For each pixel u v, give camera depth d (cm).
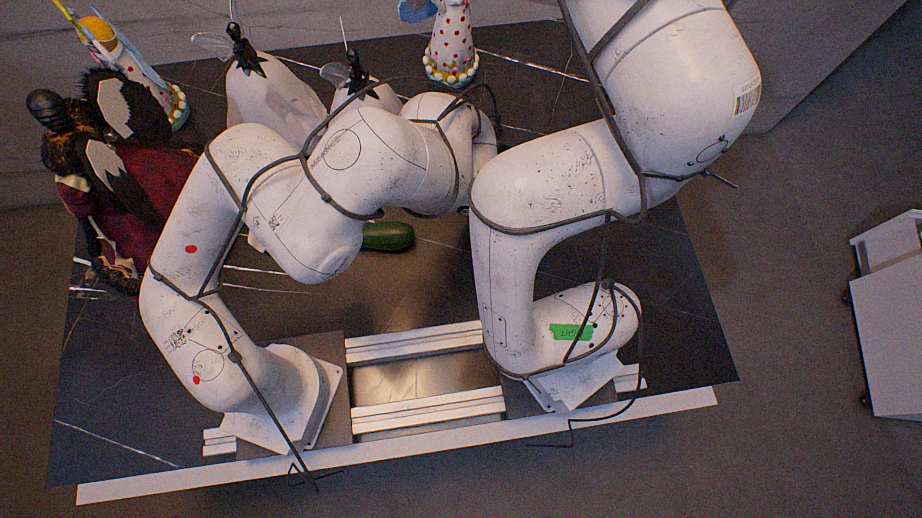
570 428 69.8
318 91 98.0
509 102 97.2
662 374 78.3
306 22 116.4
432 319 81.4
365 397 76.8
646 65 26.6
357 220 38.2
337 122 36.6
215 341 47.0
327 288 83.2
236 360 46.2
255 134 40.9
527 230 33.1
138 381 77.4
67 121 60.1
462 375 78.1
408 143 37.0
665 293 83.2
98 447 73.8
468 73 95.9
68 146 60.6
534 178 32.4
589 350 48.2
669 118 26.5
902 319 141.2
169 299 47.9
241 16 112.4
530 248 34.4
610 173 33.0
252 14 112.3
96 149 60.9
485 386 77.5
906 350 138.8
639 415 76.3
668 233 87.2
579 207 33.3
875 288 151.7
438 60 93.4
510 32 103.9
